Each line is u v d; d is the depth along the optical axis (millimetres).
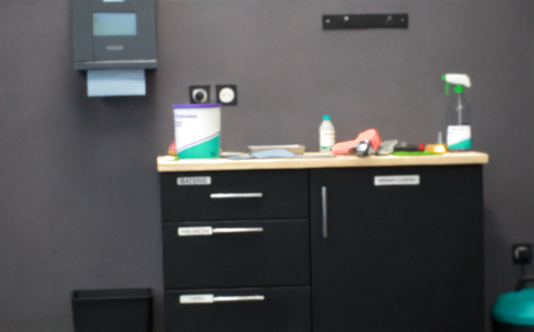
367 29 5438
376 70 5449
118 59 5153
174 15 5385
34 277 5398
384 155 5041
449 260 5016
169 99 5400
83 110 5379
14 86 5357
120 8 5144
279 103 5429
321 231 4979
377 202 4988
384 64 5450
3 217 5379
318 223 4977
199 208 4945
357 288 4998
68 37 5361
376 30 5441
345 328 5003
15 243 5387
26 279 5397
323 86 5438
